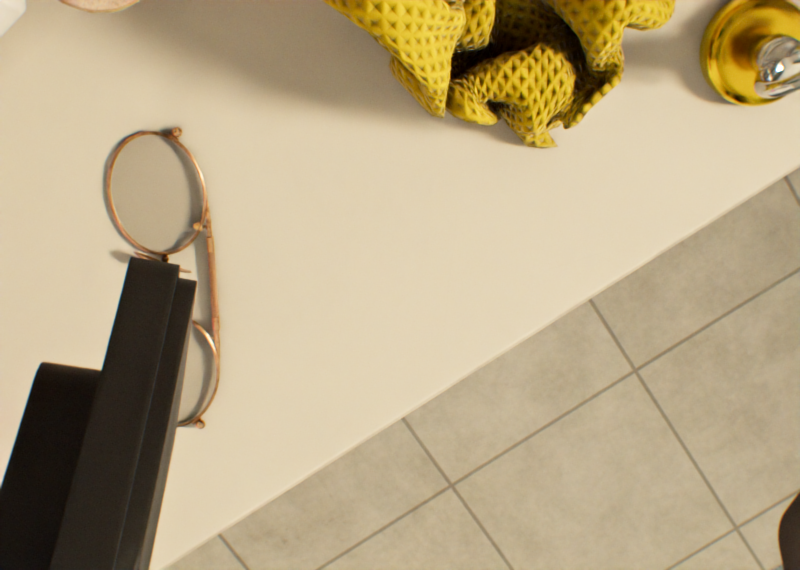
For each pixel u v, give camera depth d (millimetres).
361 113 418
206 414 445
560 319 1366
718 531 1470
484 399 1386
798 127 436
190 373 440
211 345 435
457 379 454
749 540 1478
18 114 406
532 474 1421
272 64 410
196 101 411
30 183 413
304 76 412
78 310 428
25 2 396
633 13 386
